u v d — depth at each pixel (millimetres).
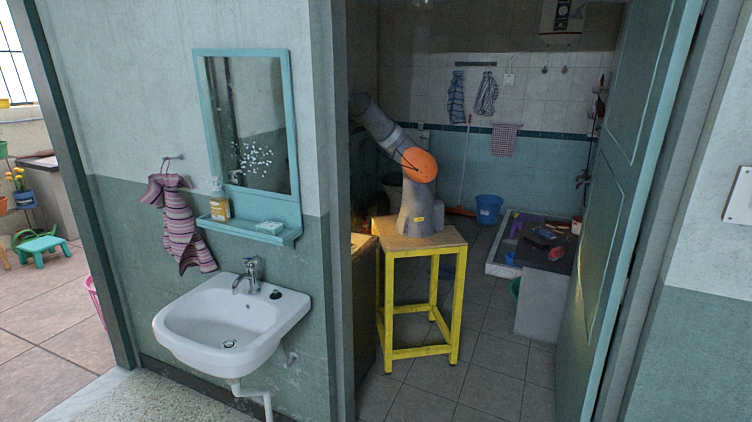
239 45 1279
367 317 2071
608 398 1195
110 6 1466
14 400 2062
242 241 1581
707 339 974
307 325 1577
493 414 1958
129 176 1756
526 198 4190
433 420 1923
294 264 1498
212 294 1541
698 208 894
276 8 1179
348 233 1501
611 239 1275
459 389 2100
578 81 3649
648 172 1044
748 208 837
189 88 1433
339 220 1418
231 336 1484
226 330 1514
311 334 1584
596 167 1800
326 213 1405
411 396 2055
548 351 2372
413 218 2018
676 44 939
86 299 2884
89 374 2215
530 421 1924
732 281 913
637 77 1274
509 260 3139
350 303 1617
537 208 4176
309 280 1491
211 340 1464
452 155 4383
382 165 4800
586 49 3546
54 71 1691
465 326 2582
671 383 1044
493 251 3353
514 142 3974
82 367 2265
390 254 1917
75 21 1572
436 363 2273
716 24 830
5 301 2872
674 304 979
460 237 2031
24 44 1659
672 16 999
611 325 1216
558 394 1963
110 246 1983
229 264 1662
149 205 1764
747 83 794
